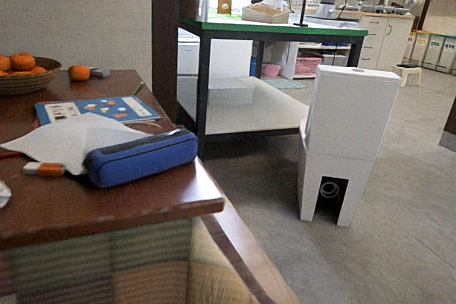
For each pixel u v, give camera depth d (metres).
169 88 1.755
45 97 0.896
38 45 1.461
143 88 1.048
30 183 0.520
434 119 3.203
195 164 0.619
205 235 0.548
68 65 1.536
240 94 2.331
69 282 0.485
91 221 0.454
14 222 0.436
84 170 0.537
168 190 0.533
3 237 0.416
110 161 0.504
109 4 1.499
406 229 1.578
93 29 1.515
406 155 2.372
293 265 1.308
